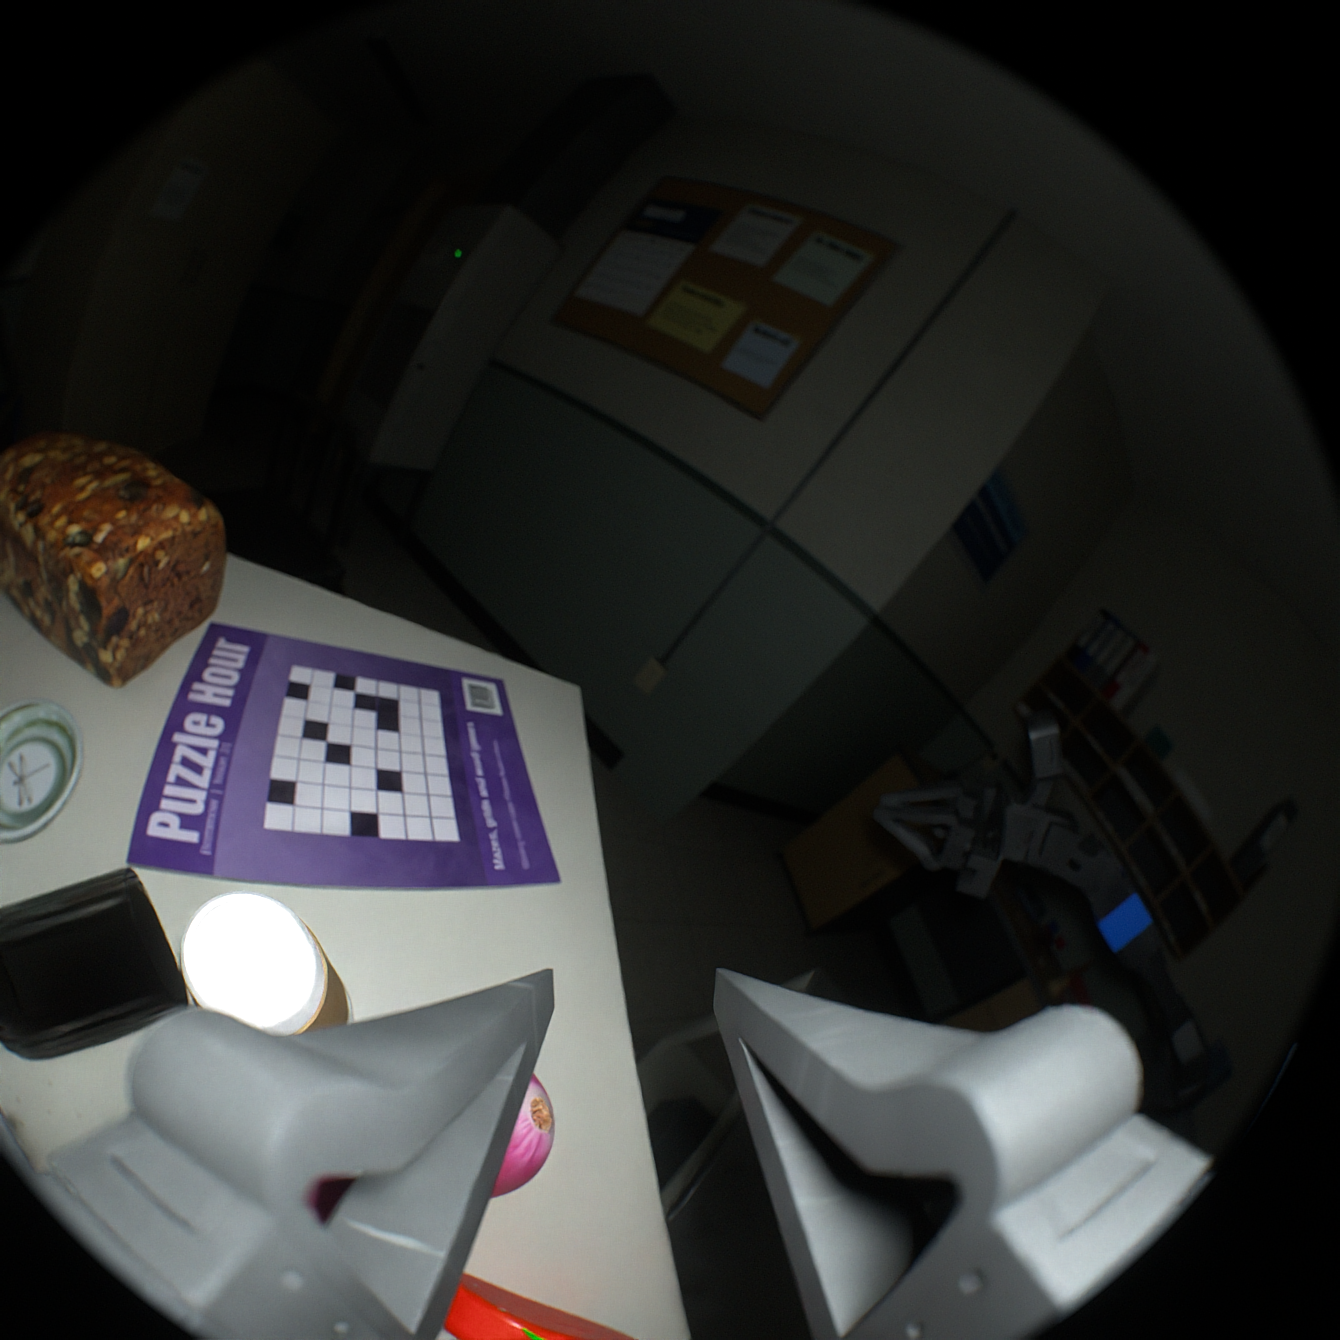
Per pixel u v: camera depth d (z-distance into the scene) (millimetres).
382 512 2005
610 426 1300
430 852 249
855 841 1475
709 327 1028
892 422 886
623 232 1014
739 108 508
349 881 205
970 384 727
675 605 1355
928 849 292
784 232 783
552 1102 175
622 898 1227
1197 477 486
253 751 216
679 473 1236
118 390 715
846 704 1590
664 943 1178
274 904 99
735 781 1802
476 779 312
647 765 1547
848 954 1566
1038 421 825
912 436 870
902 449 897
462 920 234
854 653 1419
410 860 237
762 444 1089
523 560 1609
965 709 1750
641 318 1117
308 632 315
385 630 375
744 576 1224
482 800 301
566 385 1333
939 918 1451
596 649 1540
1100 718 1096
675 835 1564
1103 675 984
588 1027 221
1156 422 539
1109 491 975
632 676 1493
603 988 247
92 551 112
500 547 1652
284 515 1115
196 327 939
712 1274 165
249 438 1877
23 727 96
